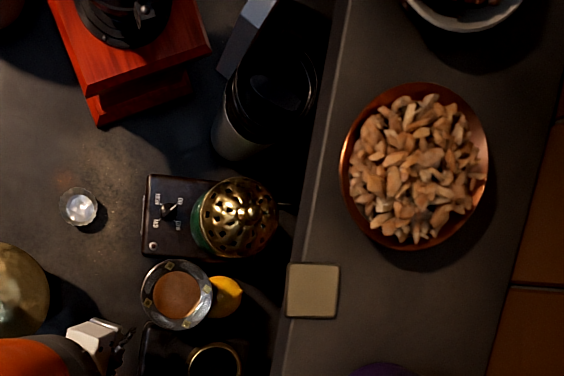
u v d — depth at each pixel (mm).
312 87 383
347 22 207
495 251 242
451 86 220
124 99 495
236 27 425
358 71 212
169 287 549
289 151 559
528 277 238
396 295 238
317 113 228
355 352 241
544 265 229
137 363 582
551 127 234
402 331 243
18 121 505
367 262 232
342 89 212
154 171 538
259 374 612
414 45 214
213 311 526
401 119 212
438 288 241
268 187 563
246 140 418
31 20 487
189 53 406
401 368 234
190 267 464
